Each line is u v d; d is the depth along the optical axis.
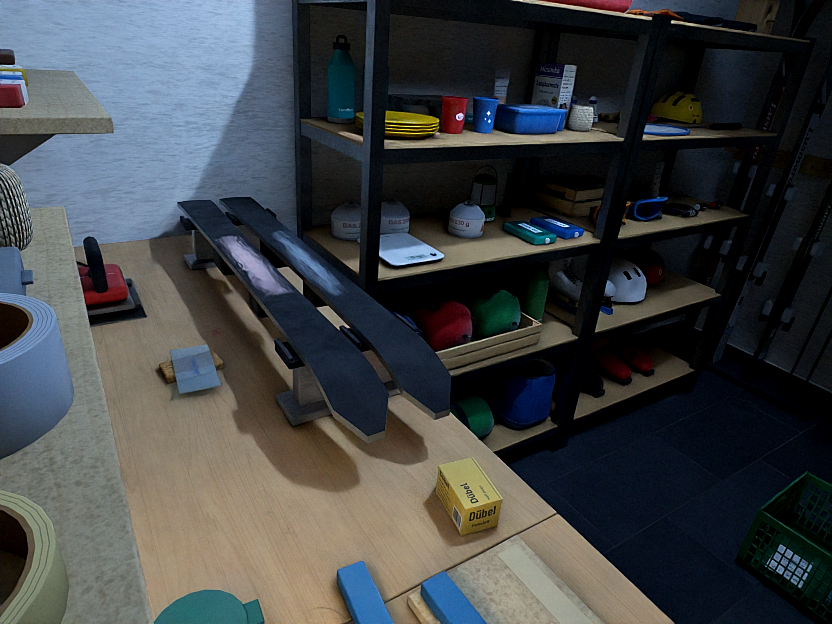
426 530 0.642
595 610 0.565
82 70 1.237
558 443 2.152
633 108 1.597
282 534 0.621
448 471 0.669
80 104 0.761
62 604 0.194
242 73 1.417
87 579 0.208
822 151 2.470
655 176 2.315
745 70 2.575
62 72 1.149
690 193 2.748
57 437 0.276
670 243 2.836
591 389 2.289
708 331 2.473
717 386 2.697
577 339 1.936
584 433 2.283
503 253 1.590
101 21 1.219
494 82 1.846
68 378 0.299
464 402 1.937
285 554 0.598
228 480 0.689
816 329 2.619
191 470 0.700
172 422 0.781
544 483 2.001
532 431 2.060
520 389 1.977
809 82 2.465
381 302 1.661
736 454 2.233
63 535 0.225
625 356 2.524
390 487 0.699
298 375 0.789
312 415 0.803
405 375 0.751
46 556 0.189
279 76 1.469
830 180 2.464
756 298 2.827
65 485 0.249
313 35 1.473
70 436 0.278
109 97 1.284
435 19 1.641
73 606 0.198
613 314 2.125
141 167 1.380
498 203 2.080
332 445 0.762
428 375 0.761
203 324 1.043
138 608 0.199
